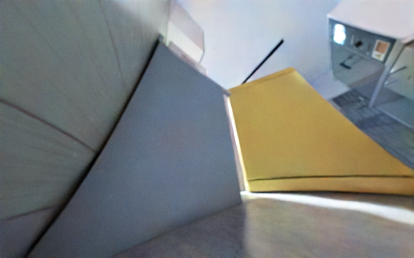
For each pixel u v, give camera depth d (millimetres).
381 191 493
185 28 884
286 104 849
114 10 188
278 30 1757
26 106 107
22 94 103
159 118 335
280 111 837
